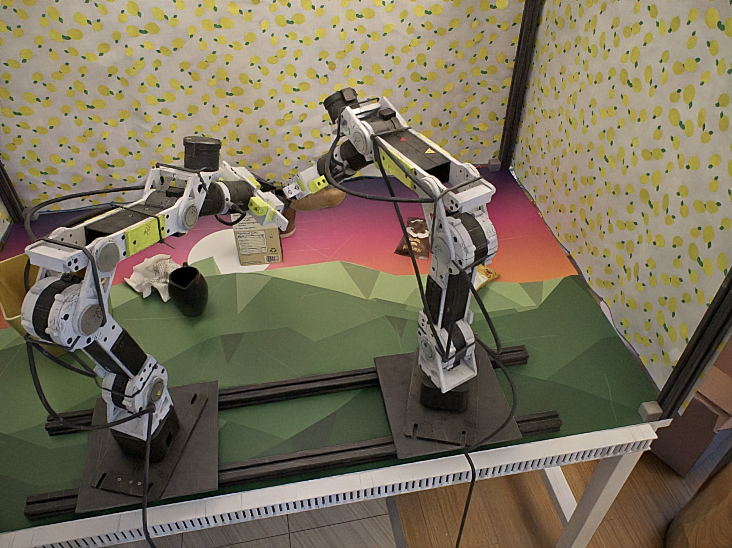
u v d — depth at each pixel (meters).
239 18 1.367
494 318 1.310
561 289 1.377
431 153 0.879
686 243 1.033
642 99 1.106
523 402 1.146
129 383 0.915
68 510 0.979
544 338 1.266
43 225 1.567
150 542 0.944
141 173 1.589
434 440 1.038
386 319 1.309
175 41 1.373
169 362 1.223
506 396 1.156
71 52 1.346
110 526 0.974
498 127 1.690
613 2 1.149
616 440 1.087
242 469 1.017
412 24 1.447
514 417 1.085
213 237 1.526
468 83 1.584
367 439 1.087
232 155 1.600
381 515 1.768
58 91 1.404
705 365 1.008
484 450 1.070
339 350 1.244
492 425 1.066
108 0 1.286
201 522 1.001
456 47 1.505
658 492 1.815
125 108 1.462
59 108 1.430
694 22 0.944
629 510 1.773
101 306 0.772
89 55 1.360
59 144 1.488
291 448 1.075
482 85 1.597
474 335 1.025
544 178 1.548
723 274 0.951
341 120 0.981
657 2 1.028
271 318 1.313
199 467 1.008
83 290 0.741
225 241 1.513
